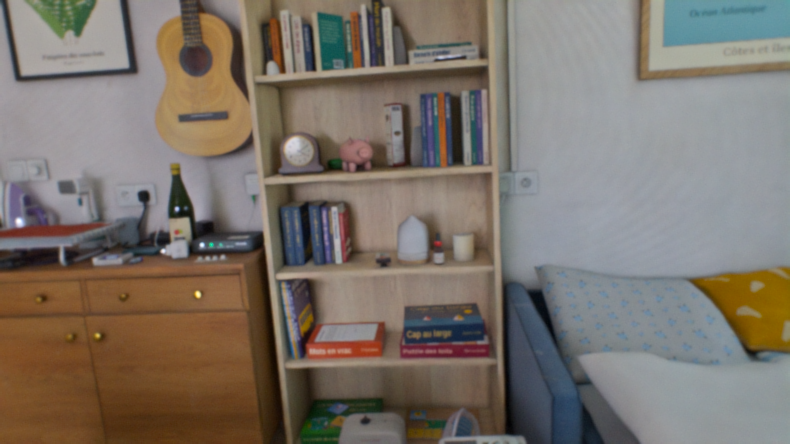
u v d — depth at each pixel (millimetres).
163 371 1658
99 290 1646
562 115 1811
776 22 1689
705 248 1851
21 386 1716
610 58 1762
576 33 1757
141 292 1634
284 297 1764
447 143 1661
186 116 1815
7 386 1721
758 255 1839
